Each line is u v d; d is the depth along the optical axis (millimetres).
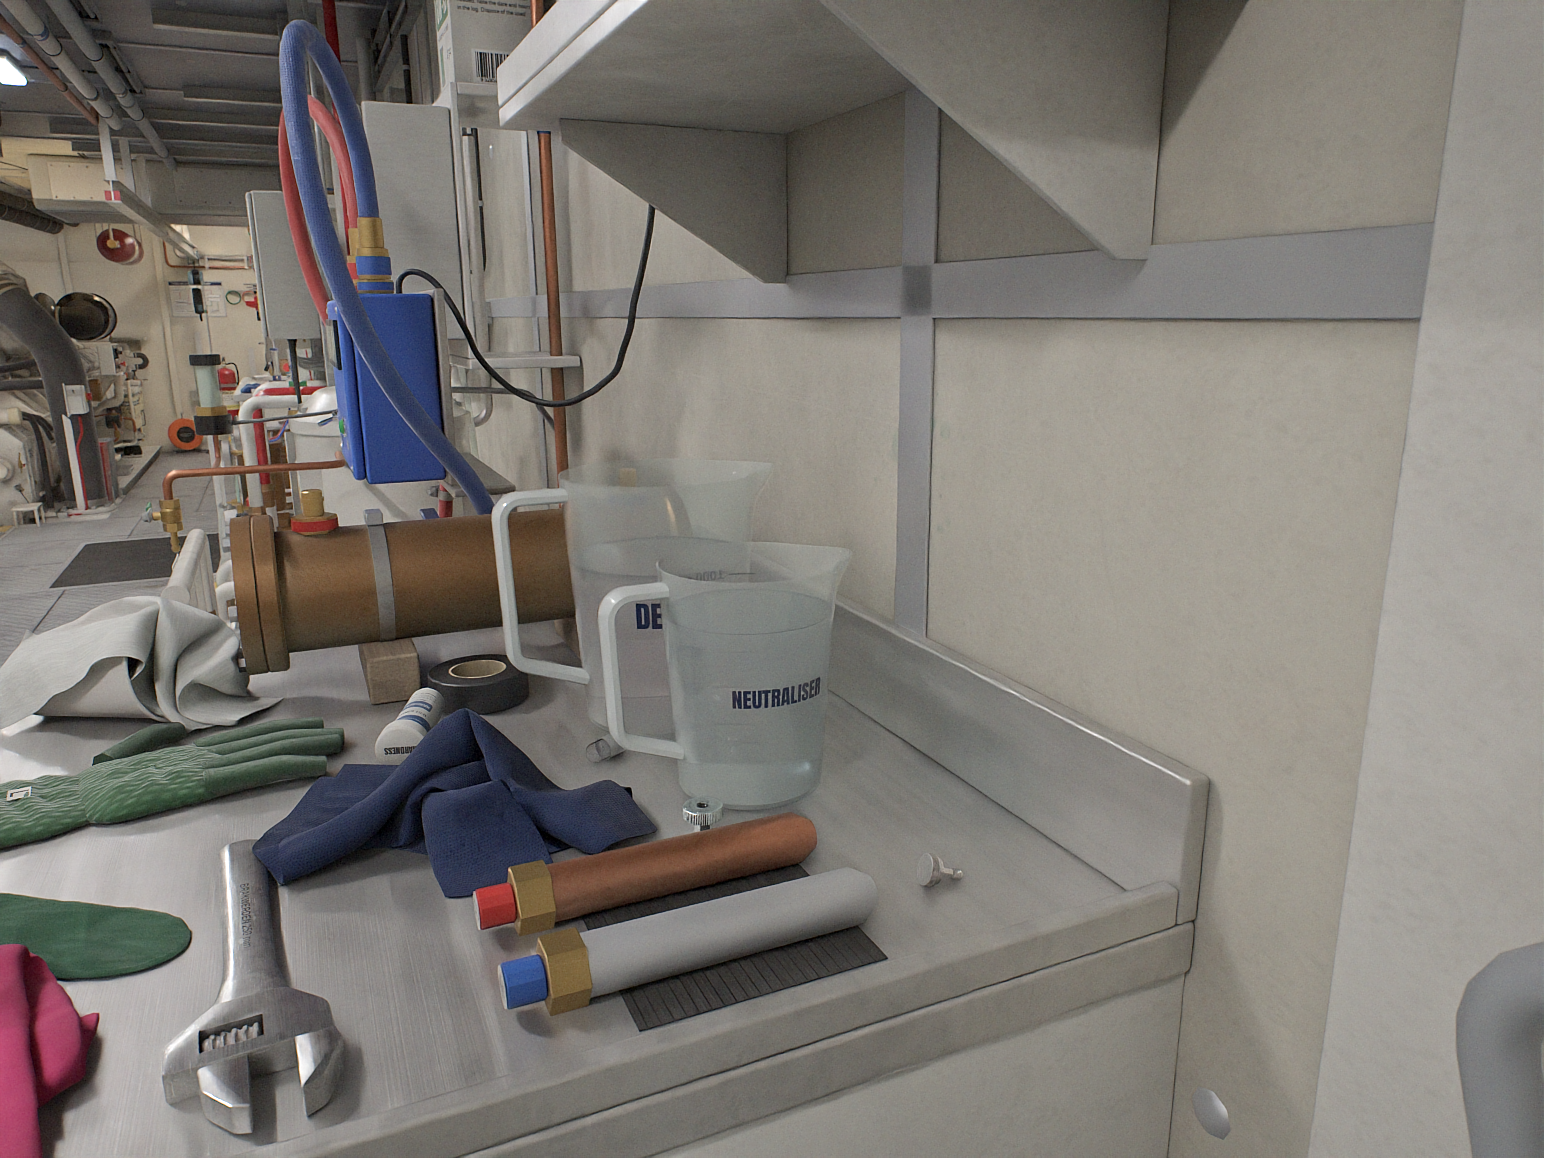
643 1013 470
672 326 1165
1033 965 496
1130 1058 547
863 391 795
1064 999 510
